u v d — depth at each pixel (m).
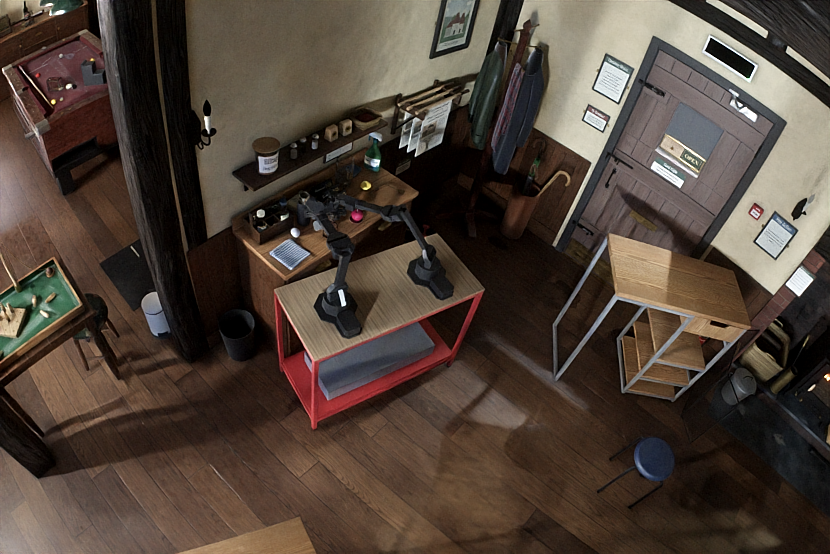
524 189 3.920
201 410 2.890
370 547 2.540
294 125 2.564
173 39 1.652
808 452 3.278
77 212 3.734
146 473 2.553
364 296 2.616
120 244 3.597
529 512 2.799
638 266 2.884
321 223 2.282
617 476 2.752
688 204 3.269
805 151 2.439
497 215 4.495
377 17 2.486
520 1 3.278
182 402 2.896
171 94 1.819
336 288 2.388
